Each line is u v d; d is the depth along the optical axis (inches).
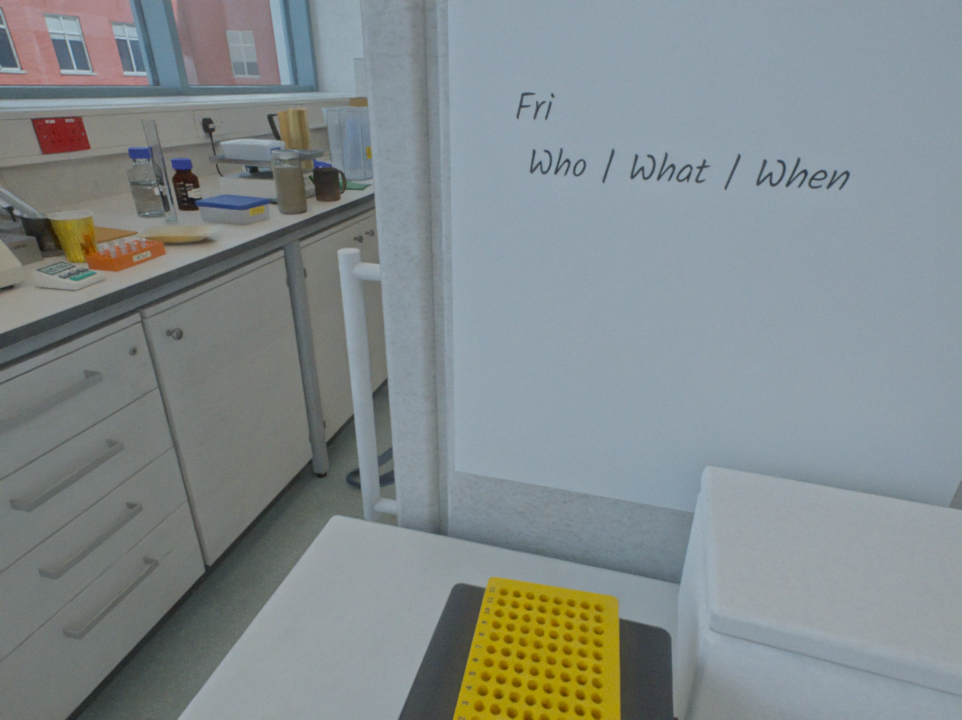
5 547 41.32
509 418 22.82
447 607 16.11
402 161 19.72
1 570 41.30
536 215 19.24
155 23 99.98
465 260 20.54
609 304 19.85
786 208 17.28
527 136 18.29
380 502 28.78
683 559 23.53
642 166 17.78
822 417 19.60
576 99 17.51
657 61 16.58
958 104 15.35
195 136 86.79
